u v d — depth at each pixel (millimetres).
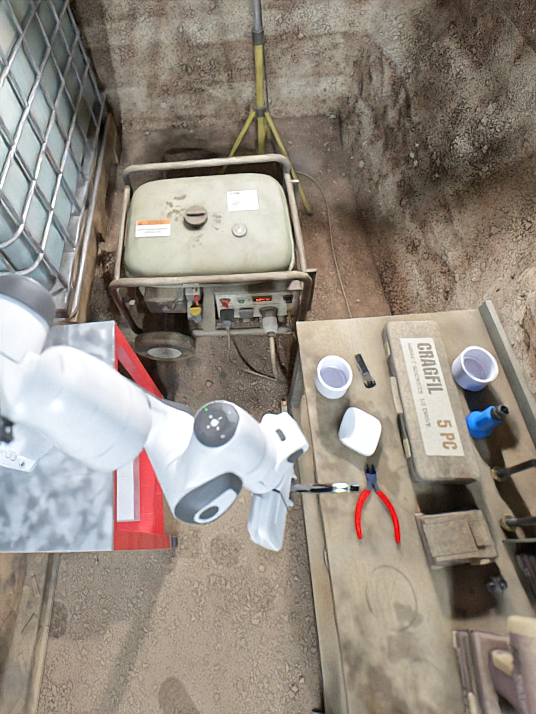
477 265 1444
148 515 1269
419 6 2160
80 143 2095
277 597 1206
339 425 871
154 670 1134
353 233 2070
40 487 878
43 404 464
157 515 1274
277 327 1563
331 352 981
